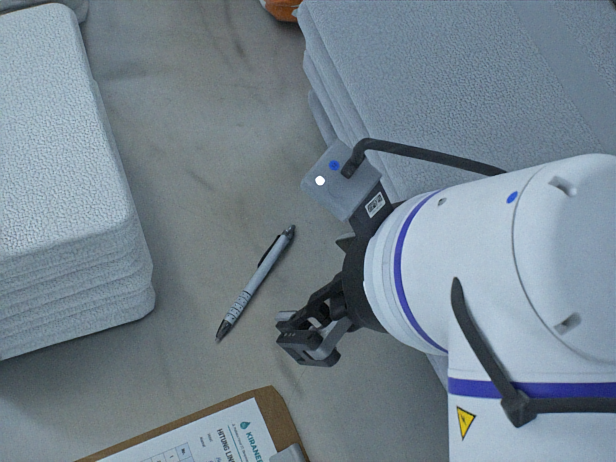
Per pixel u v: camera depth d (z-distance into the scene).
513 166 0.718
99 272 0.771
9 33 0.816
